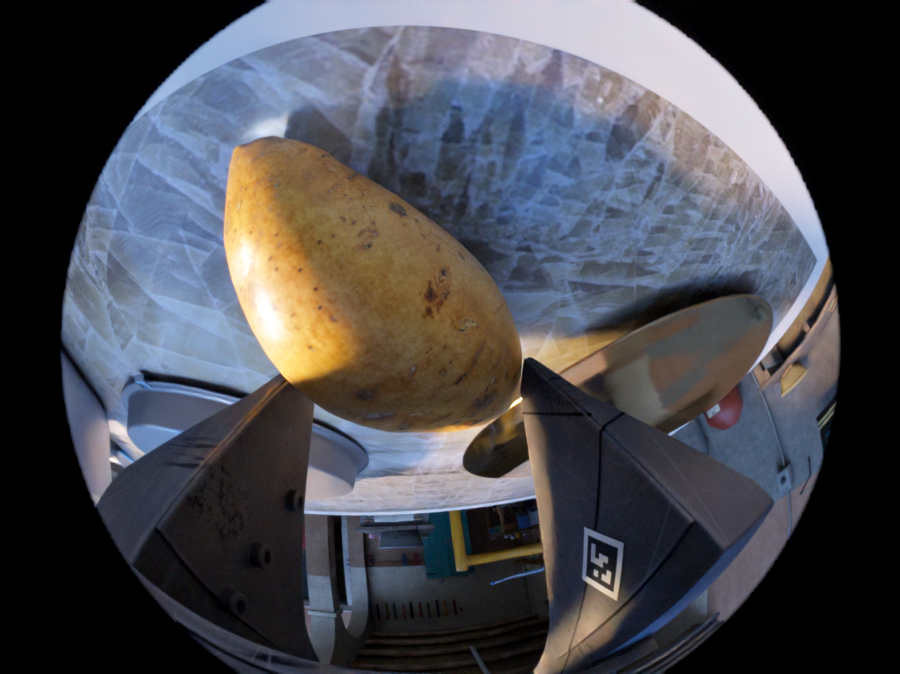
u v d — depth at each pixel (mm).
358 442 208
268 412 57
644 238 92
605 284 109
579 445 59
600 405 61
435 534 4797
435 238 59
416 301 52
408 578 4504
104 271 58
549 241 91
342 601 4169
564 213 83
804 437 602
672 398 236
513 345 80
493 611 4143
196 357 112
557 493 67
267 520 50
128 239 56
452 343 60
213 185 57
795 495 535
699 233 89
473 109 57
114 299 70
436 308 56
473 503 546
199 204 60
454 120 59
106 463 112
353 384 52
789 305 143
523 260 97
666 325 118
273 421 59
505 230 87
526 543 4693
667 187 74
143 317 84
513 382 86
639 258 99
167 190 51
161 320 89
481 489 419
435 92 52
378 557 4709
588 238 91
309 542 2848
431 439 216
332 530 3170
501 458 252
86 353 85
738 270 107
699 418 1524
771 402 923
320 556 2763
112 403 136
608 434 51
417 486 350
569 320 125
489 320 69
